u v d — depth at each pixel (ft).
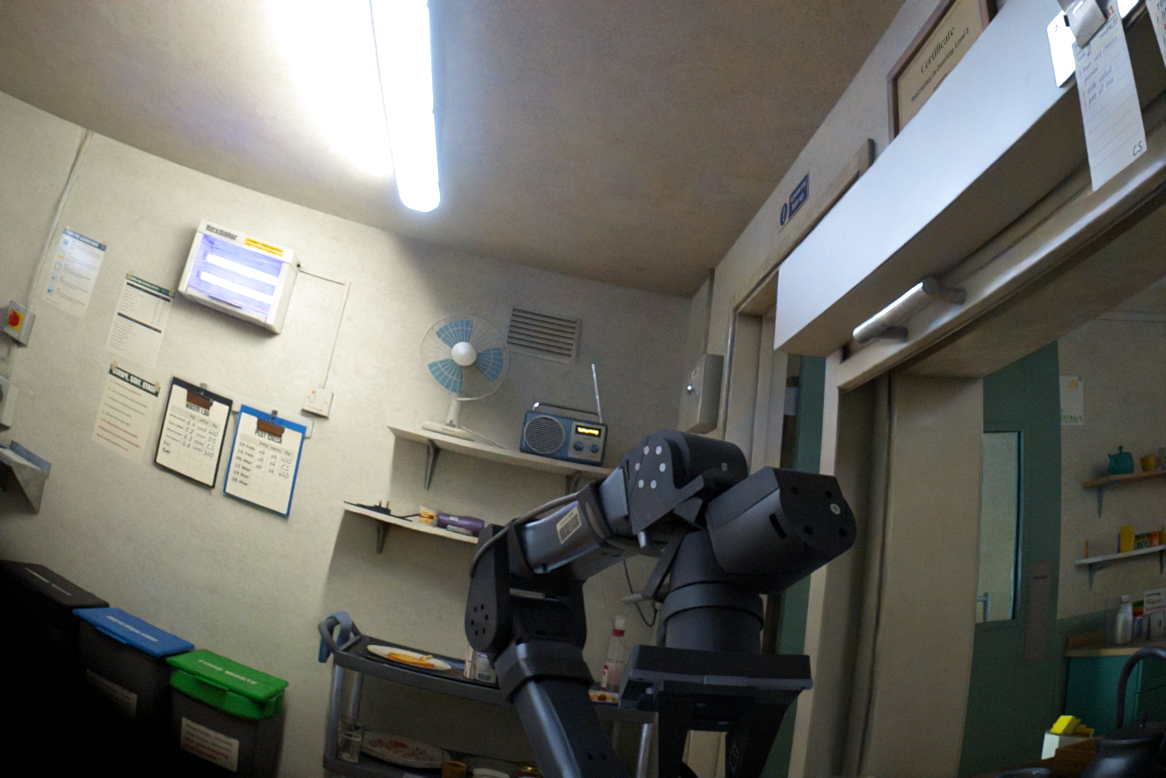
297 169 7.665
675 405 8.140
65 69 6.944
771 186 6.686
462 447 6.821
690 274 8.371
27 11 6.164
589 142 6.426
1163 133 1.867
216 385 6.891
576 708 1.429
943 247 2.739
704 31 5.209
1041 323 2.998
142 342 6.854
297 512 6.348
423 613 6.055
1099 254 2.450
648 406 8.069
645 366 8.346
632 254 8.102
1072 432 8.699
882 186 3.066
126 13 5.890
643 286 8.800
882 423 3.559
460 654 5.861
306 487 6.551
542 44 5.493
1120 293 2.732
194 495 6.053
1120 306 10.000
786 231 6.103
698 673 1.084
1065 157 2.224
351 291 8.018
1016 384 6.753
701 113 5.935
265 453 6.561
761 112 5.849
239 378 7.030
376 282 8.163
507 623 1.645
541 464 6.901
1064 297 2.763
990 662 4.954
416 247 8.537
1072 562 7.537
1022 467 6.228
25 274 6.710
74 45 6.497
